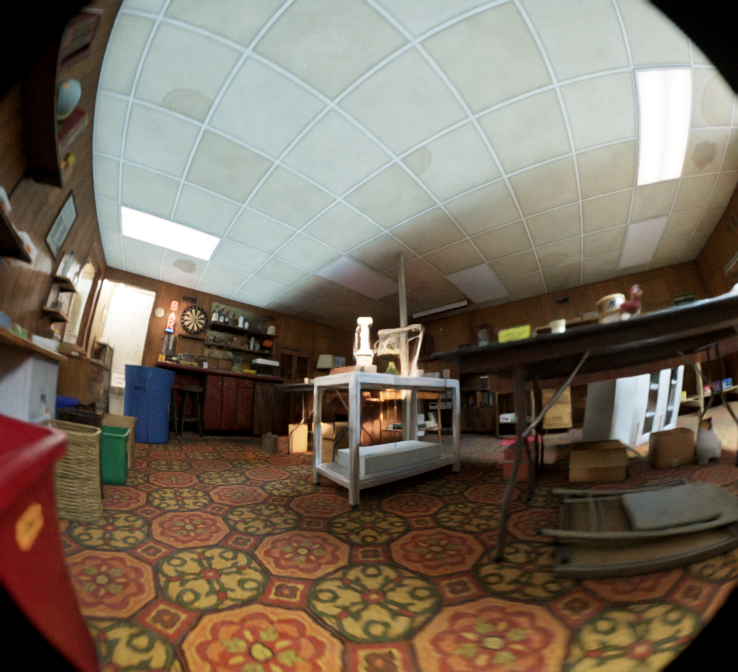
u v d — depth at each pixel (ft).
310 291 12.029
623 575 0.781
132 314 10.640
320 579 1.725
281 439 10.768
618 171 3.544
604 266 8.017
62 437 0.604
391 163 4.995
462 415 12.613
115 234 5.798
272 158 4.645
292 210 6.531
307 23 1.725
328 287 11.642
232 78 2.490
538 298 11.673
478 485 4.417
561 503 2.510
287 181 5.430
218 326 11.464
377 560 2.120
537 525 2.336
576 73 1.774
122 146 2.911
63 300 3.878
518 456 2.505
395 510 3.558
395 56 2.440
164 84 2.032
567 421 8.379
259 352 12.752
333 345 17.581
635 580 0.642
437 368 15.374
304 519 3.113
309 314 15.217
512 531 2.365
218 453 6.552
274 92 3.015
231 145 4.056
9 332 0.674
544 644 0.552
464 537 2.469
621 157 3.108
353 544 2.479
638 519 1.220
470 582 1.555
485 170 4.902
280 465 6.192
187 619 0.762
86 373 3.681
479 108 3.300
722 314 0.739
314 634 0.978
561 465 4.591
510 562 1.724
